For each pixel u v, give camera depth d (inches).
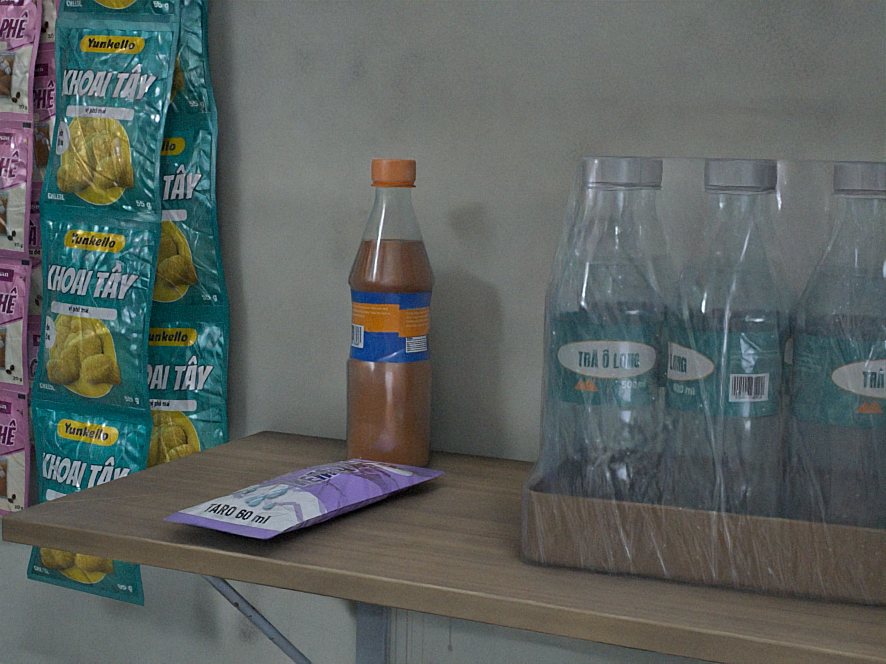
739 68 34.83
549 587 26.75
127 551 29.69
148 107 39.51
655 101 35.80
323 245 40.32
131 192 39.81
